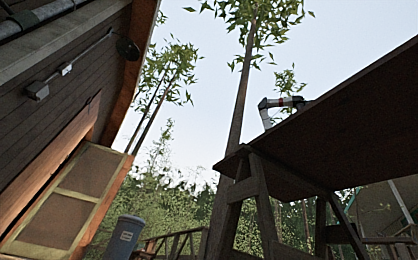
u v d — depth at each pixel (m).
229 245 0.875
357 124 0.806
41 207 3.243
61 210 3.216
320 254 1.127
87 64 1.983
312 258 0.701
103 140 5.076
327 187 1.255
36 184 2.399
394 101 0.696
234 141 4.319
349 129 0.835
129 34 2.697
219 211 3.337
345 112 0.769
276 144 1.002
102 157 3.964
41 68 1.364
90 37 1.758
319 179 1.196
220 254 0.843
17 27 1.155
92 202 3.435
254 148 1.055
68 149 2.811
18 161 1.754
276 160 1.111
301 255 0.680
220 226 3.192
